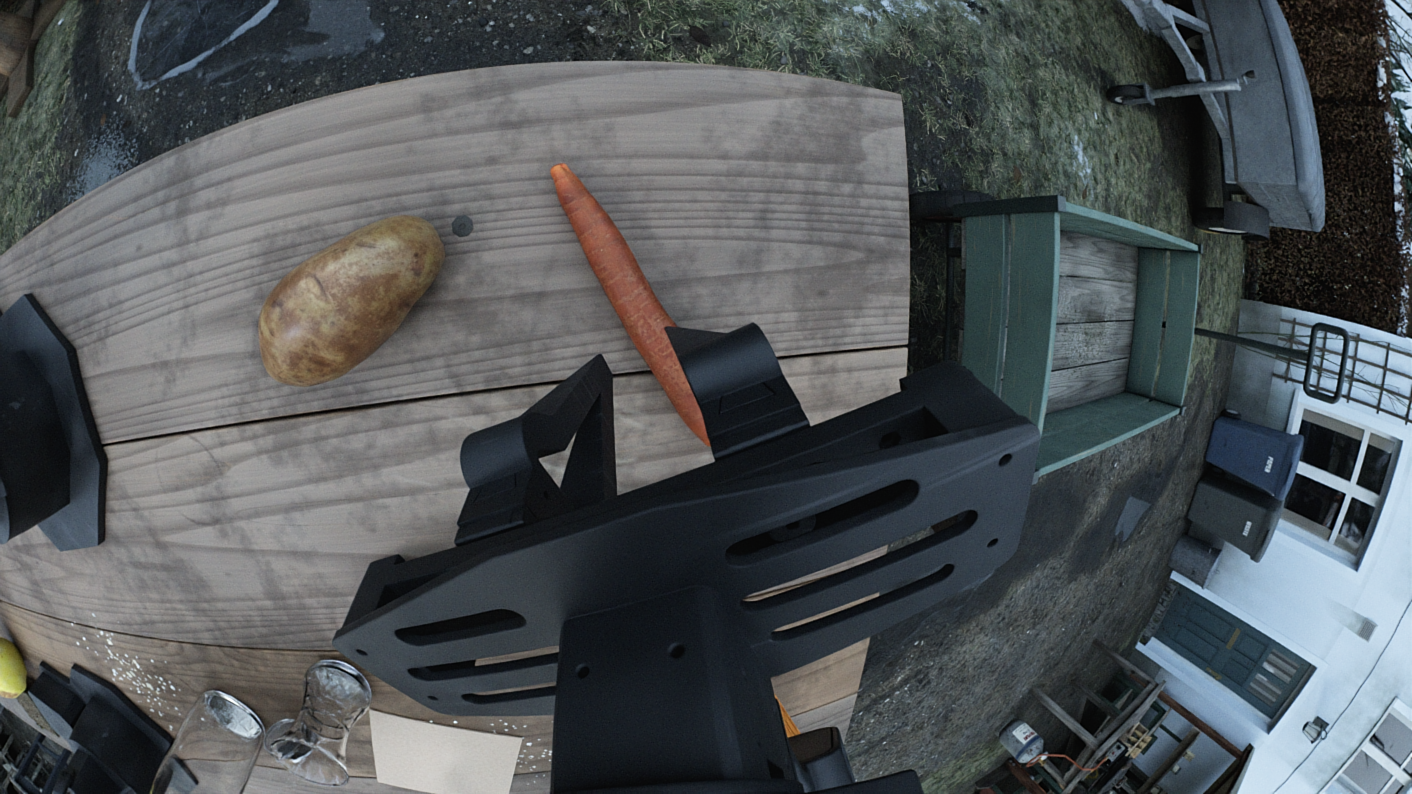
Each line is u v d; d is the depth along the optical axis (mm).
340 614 237
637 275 219
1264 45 572
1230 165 1004
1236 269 2041
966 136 1098
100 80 379
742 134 232
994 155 1139
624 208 227
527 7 749
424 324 214
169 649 197
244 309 181
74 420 137
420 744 276
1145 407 972
